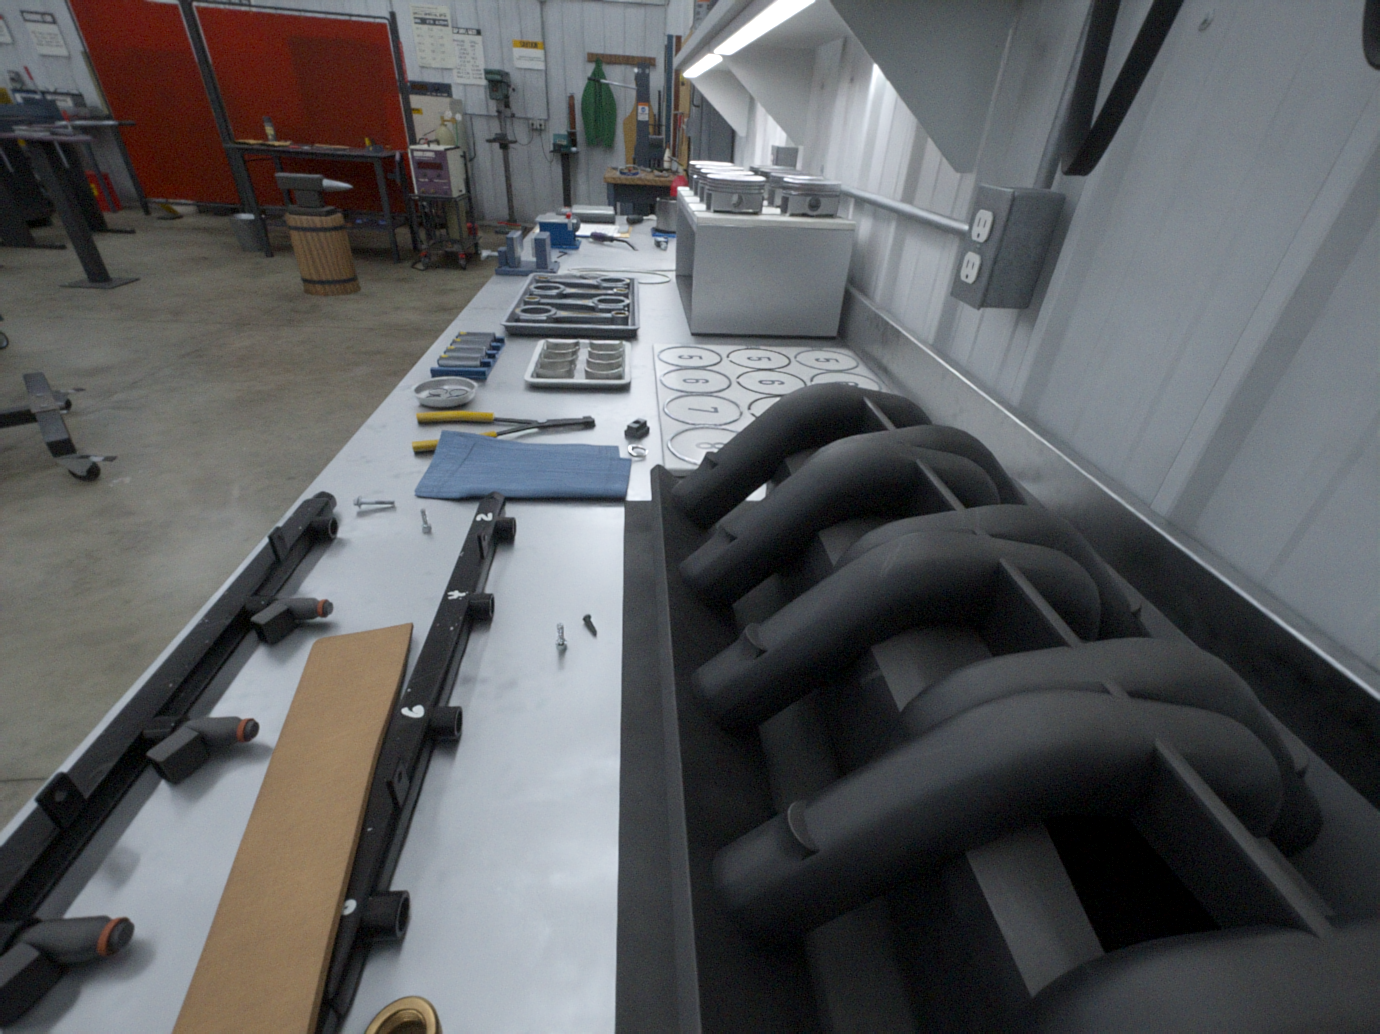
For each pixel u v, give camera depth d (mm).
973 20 701
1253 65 459
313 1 6755
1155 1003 171
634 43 7148
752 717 361
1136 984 176
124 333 3761
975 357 813
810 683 350
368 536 578
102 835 338
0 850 309
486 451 720
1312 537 417
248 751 384
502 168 7690
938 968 253
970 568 320
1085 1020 179
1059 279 629
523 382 927
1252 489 456
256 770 373
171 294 4521
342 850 310
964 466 427
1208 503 488
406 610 496
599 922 312
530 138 7549
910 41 706
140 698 387
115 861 327
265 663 443
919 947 270
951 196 870
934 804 235
